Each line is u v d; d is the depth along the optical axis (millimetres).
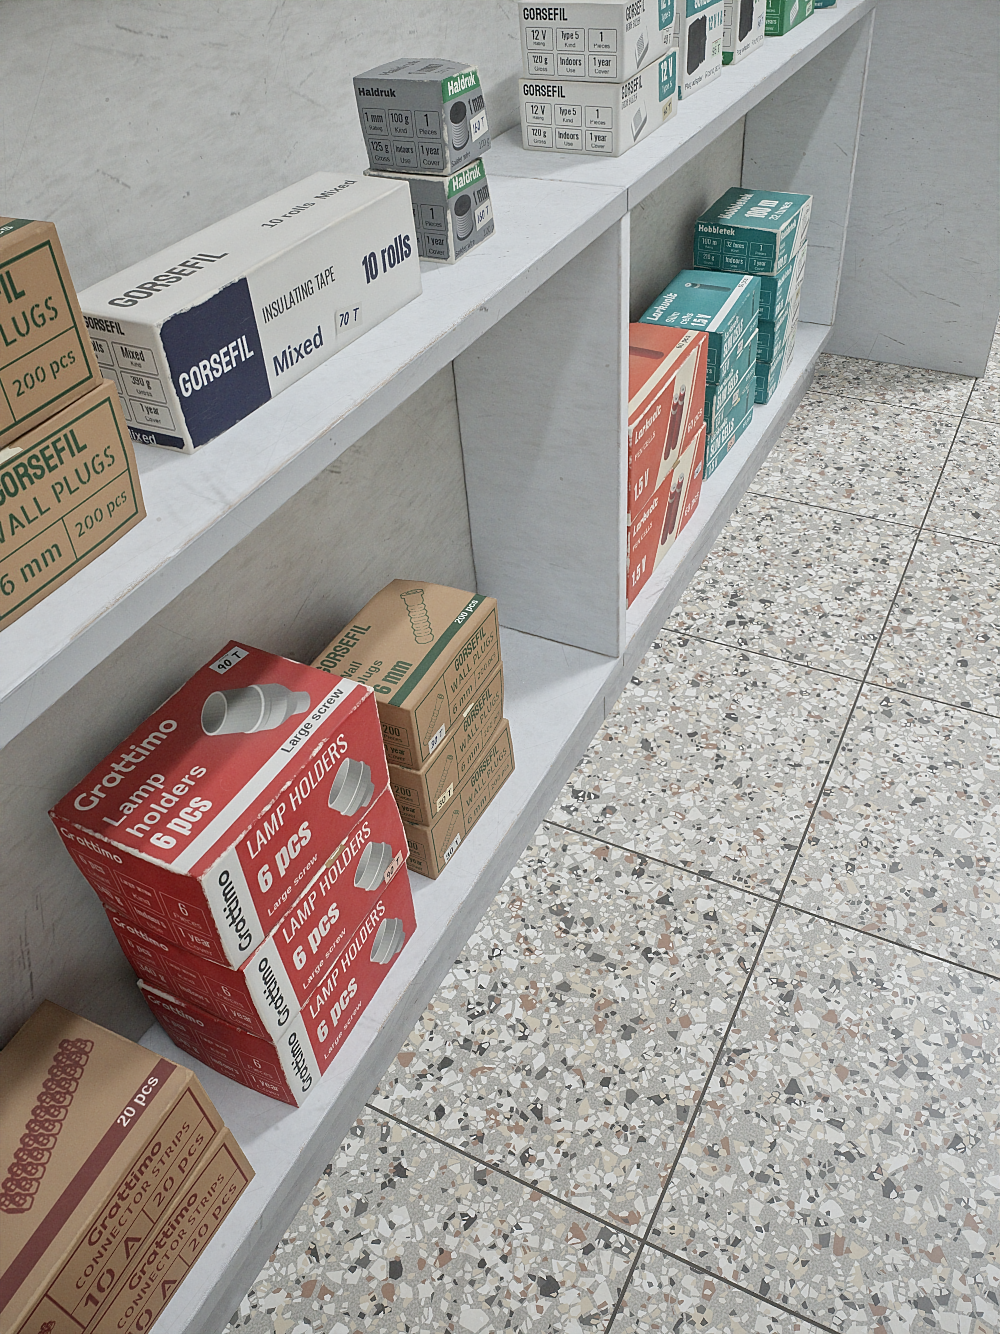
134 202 528
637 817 961
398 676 709
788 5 1033
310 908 614
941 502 1308
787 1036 790
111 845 537
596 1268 676
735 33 939
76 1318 506
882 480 1354
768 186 1404
